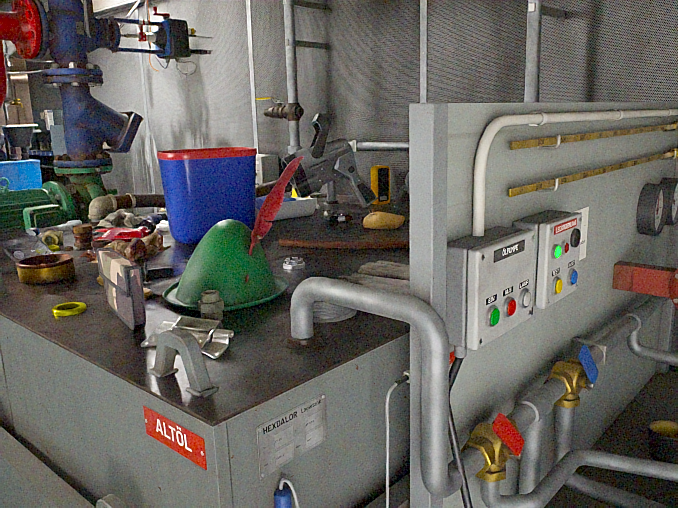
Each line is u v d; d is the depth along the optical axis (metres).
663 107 1.517
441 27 2.202
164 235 1.746
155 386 0.755
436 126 0.705
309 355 0.840
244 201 1.616
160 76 3.445
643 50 1.774
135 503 0.844
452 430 0.795
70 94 2.091
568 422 1.097
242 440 0.702
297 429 0.770
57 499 0.904
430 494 0.811
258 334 0.927
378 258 1.394
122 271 0.929
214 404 0.703
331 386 0.811
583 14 1.867
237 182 1.592
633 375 1.635
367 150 2.540
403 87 2.361
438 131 0.710
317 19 2.588
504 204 0.925
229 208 1.600
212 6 3.029
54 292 1.188
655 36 1.746
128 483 0.847
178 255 1.483
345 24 2.493
